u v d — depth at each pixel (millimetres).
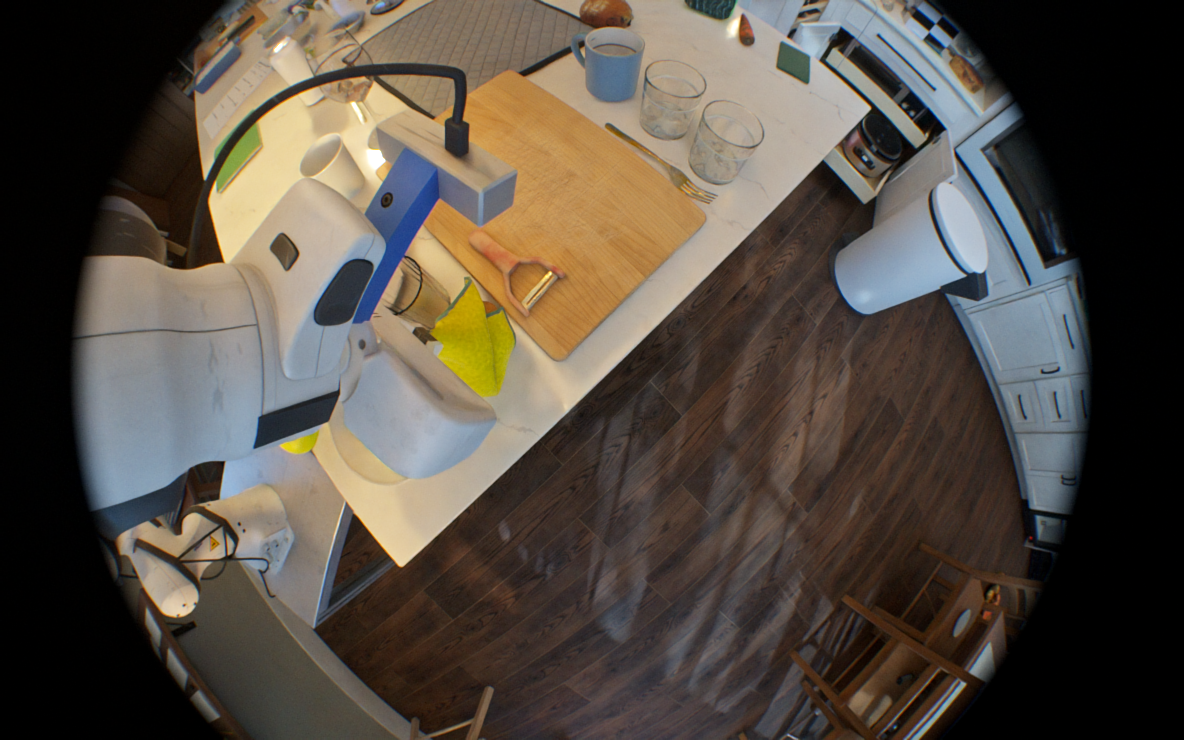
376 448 180
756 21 498
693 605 1247
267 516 527
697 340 1351
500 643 1229
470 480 408
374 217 154
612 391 1333
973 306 1181
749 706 1175
